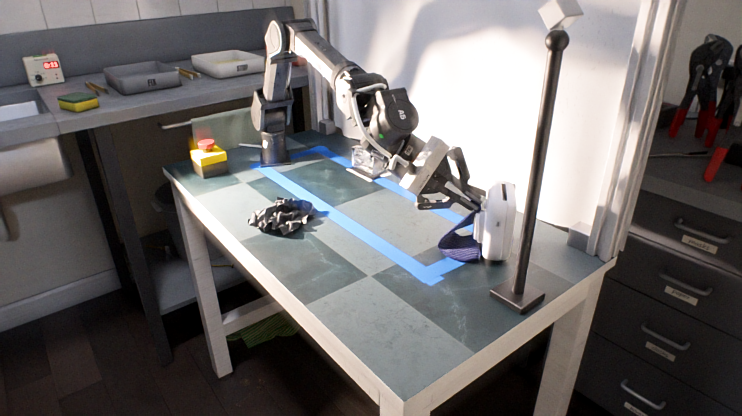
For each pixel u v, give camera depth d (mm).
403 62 1175
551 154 888
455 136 1092
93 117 1194
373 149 761
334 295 748
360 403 1475
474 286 760
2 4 1459
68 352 1690
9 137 1096
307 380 1562
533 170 629
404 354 632
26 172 1227
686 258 1052
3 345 1724
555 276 778
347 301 734
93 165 1731
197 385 1550
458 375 622
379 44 1201
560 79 831
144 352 1687
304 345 1706
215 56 1701
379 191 1080
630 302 1195
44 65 1495
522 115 911
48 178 1265
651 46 652
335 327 683
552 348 936
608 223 784
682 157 1111
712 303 1034
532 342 1690
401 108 703
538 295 717
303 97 2271
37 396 1512
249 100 2107
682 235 1045
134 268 1435
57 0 1545
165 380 1570
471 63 998
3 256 1719
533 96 877
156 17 1751
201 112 1992
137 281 1456
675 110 1303
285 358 1652
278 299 843
